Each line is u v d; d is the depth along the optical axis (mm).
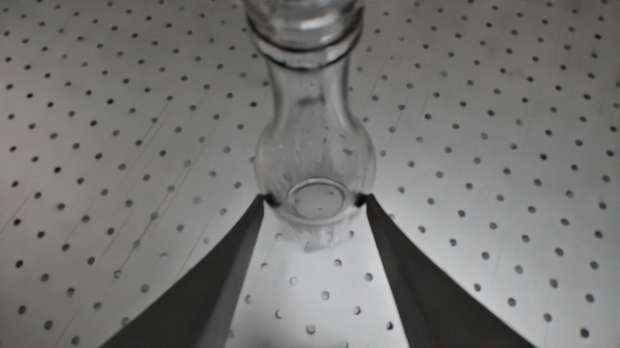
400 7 335
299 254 248
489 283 237
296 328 230
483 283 237
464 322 81
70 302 239
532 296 233
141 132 289
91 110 299
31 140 289
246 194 266
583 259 242
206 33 329
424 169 271
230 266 108
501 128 283
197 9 341
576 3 332
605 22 322
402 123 287
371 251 248
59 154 283
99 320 234
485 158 273
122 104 301
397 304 111
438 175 276
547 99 292
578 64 305
